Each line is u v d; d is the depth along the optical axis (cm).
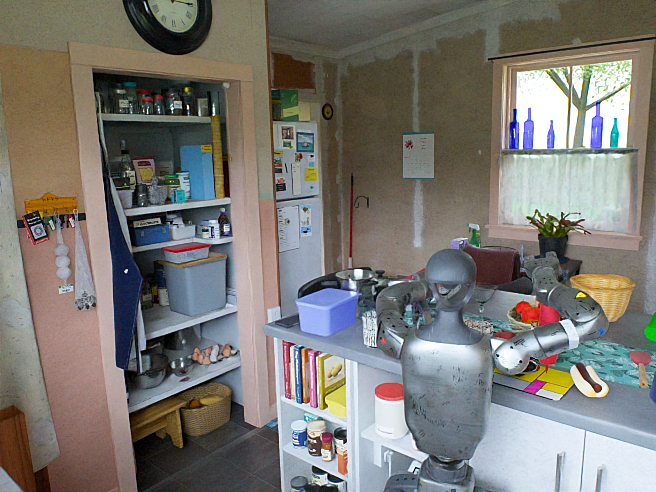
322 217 476.7
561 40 347.8
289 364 193.0
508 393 134.7
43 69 189.3
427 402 117.7
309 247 362.7
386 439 173.2
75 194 202.9
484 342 113.7
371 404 181.8
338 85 474.5
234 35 254.6
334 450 198.9
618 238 341.1
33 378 194.0
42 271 196.1
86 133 202.0
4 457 178.5
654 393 125.2
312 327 189.3
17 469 182.2
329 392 188.5
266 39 270.8
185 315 274.9
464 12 385.2
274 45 408.6
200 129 300.0
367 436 176.4
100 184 208.4
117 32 209.3
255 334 283.0
